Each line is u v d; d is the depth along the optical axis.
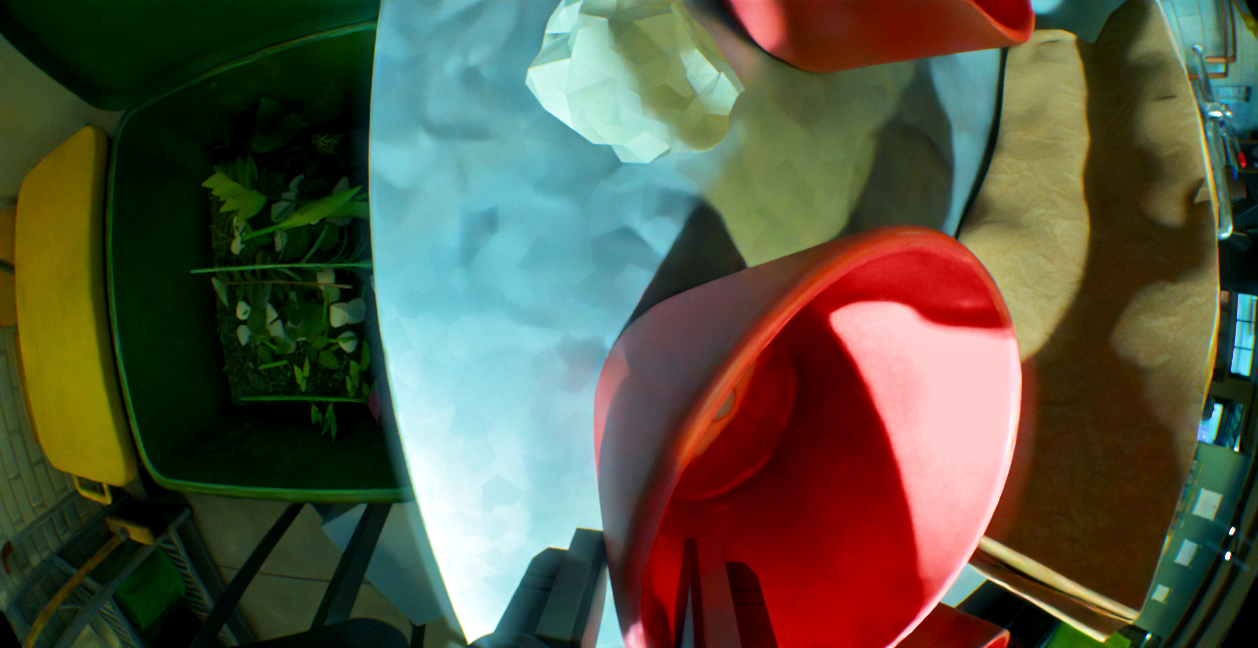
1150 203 0.079
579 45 0.101
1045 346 0.124
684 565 0.078
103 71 0.178
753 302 0.061
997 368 0.080
